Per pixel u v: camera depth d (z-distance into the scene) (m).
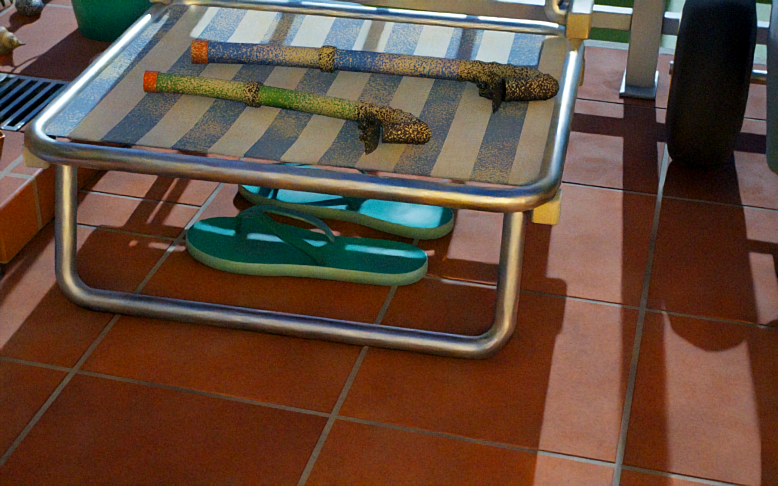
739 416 1.128
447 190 1.110
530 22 1.460
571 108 1.265
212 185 1.492
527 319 1.257
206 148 1.185
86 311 1.260
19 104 1.601
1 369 1.175
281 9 1.507
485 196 1.103
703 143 1.427
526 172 1.148
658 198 1.481
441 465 1.066
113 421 1.111
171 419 1.115
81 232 1.394
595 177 1.522
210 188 1.486
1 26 1.742
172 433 1.098
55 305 1.268
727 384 1.169
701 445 1.093
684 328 1.247
